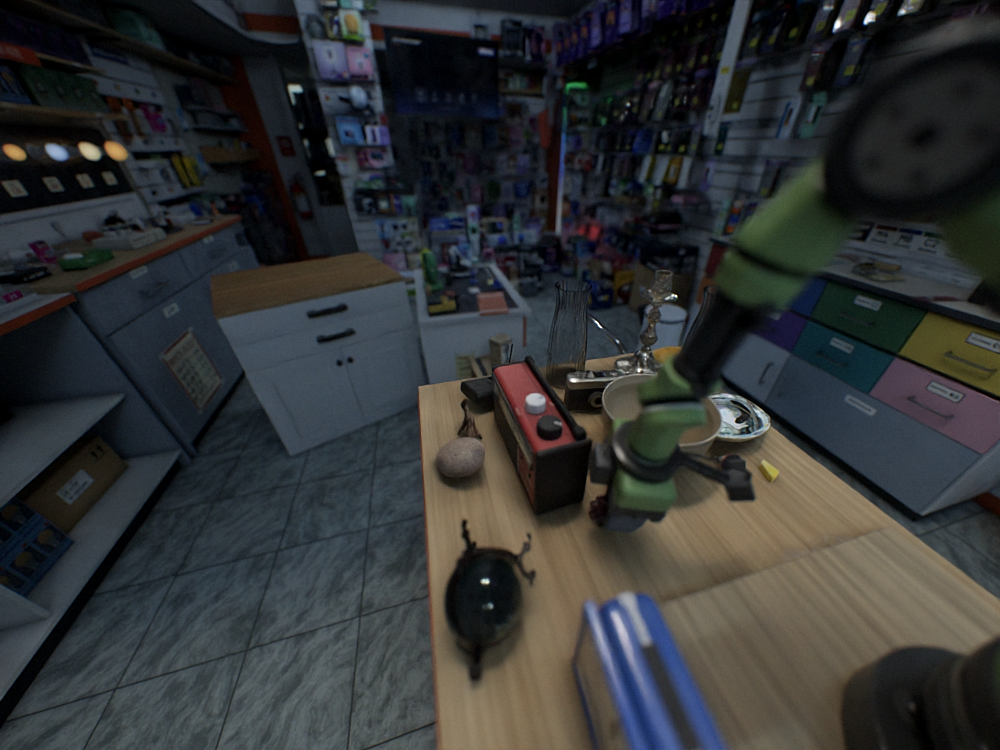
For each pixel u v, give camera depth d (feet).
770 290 0.642
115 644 3.554
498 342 4.998
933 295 4.286
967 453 4.045
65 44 5.847
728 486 1.098
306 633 3.645
